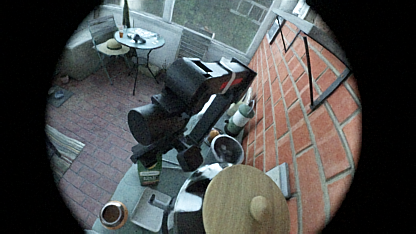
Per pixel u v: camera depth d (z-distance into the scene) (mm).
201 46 1825
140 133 211
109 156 1323
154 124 199
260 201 159
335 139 264
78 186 1066
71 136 1297
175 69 209
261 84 944
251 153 643
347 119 251
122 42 1375
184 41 1836
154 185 525
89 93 1691
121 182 499
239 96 417
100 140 1386
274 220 168
